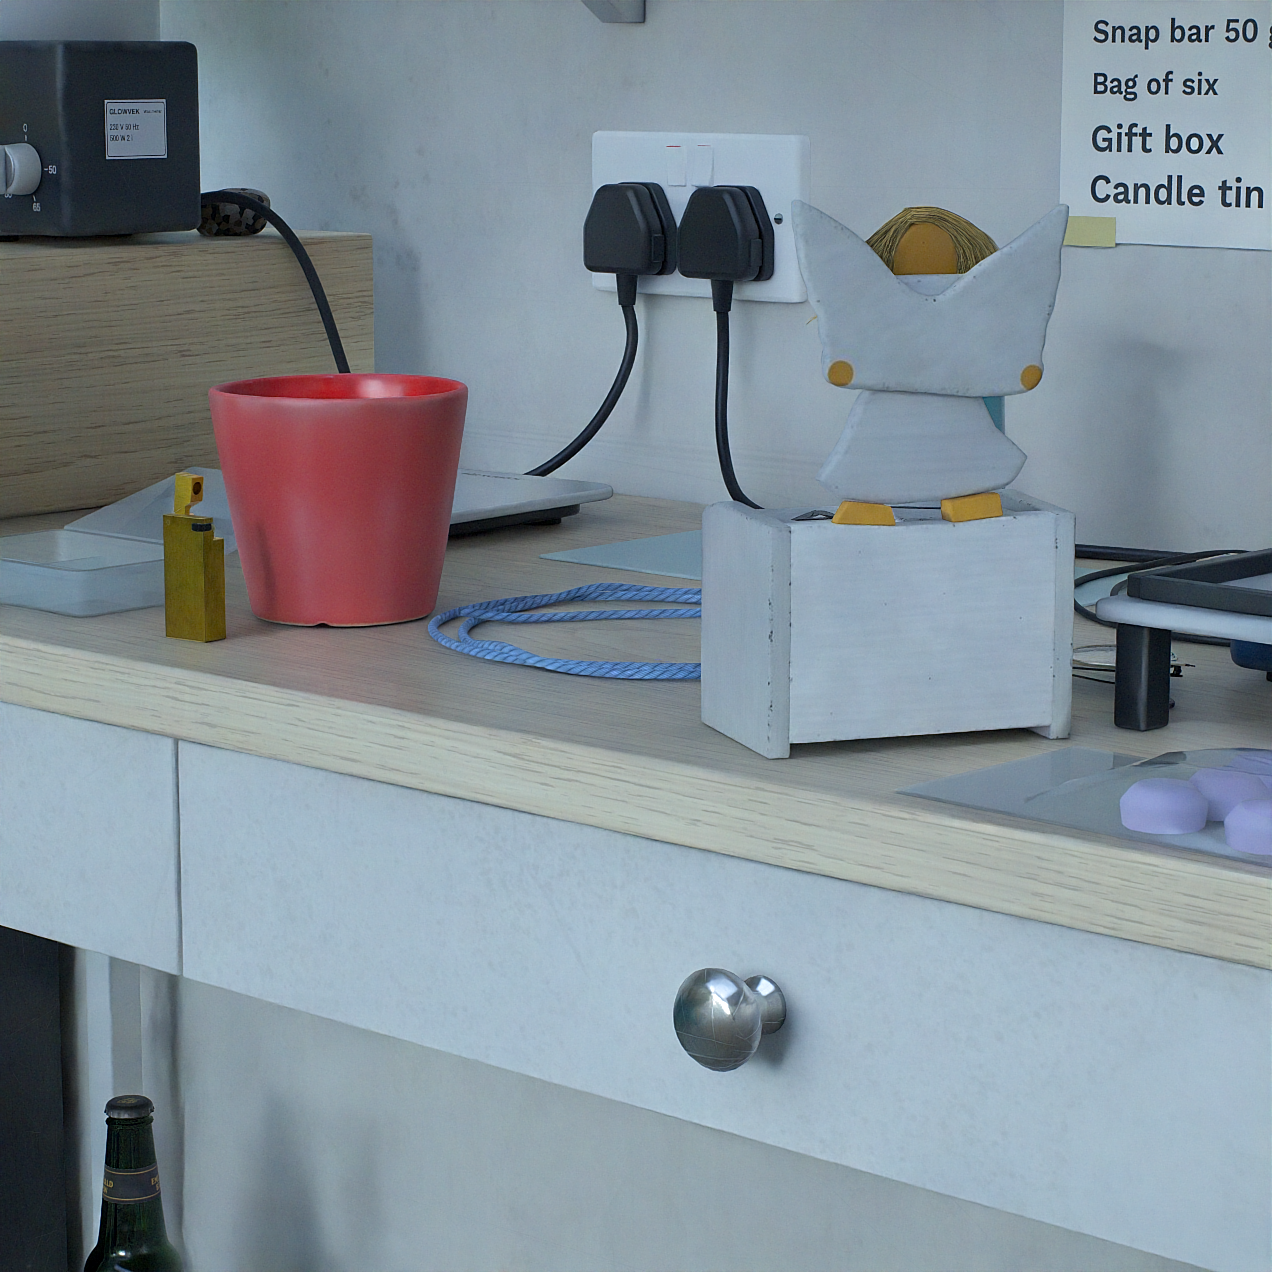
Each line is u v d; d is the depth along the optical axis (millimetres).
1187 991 980
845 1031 1072
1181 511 1560
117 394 1715
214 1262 2131
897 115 1643
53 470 1690
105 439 1713
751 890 1092
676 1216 1844
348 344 1832
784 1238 1791
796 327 1704
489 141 1836
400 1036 1219
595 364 1803
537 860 1158
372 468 1329
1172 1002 984
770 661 1091
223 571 1322
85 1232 2221
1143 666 1140
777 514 1140
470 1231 1961
